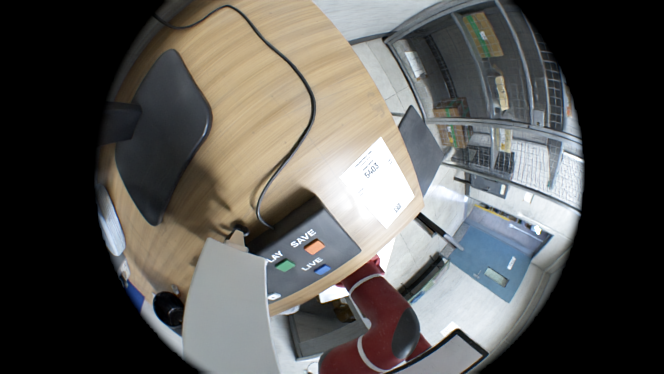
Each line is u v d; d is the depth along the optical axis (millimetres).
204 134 102
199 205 122
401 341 136
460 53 788
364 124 177
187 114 87
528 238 904
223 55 93
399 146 206
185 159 97
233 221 144
